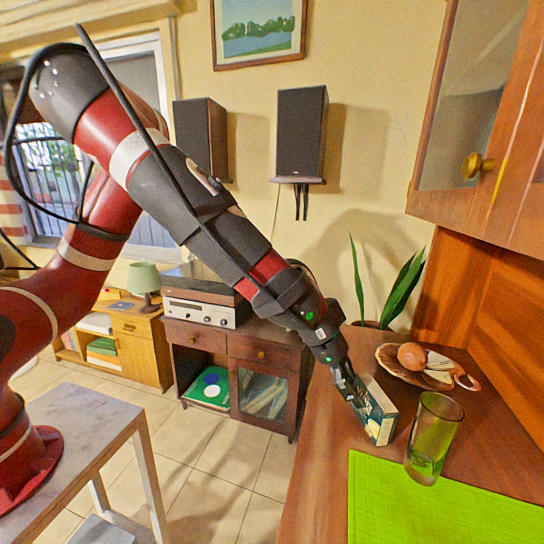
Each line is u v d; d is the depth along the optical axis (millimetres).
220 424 1507
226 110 1262
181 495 1151
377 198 1195
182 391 1580
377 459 461
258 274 320
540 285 540
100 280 553
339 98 1116
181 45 1251
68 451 542
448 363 683
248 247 312
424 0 937
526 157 247
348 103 1112
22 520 428
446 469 449
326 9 1034
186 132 1173
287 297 323
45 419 615
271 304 323
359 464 451
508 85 294
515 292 613
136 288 1439
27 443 486
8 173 310
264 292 312
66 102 275
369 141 1132
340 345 491
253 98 1225
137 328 1553
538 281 547
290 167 1078
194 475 1234
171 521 1060
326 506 392
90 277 527
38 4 1319
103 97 284
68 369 1939
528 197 237
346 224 1276
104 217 480
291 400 1244
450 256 735
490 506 394
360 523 370
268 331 1222
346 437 505
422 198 589
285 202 1337
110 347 1827
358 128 1130
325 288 1420
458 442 499
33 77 272
